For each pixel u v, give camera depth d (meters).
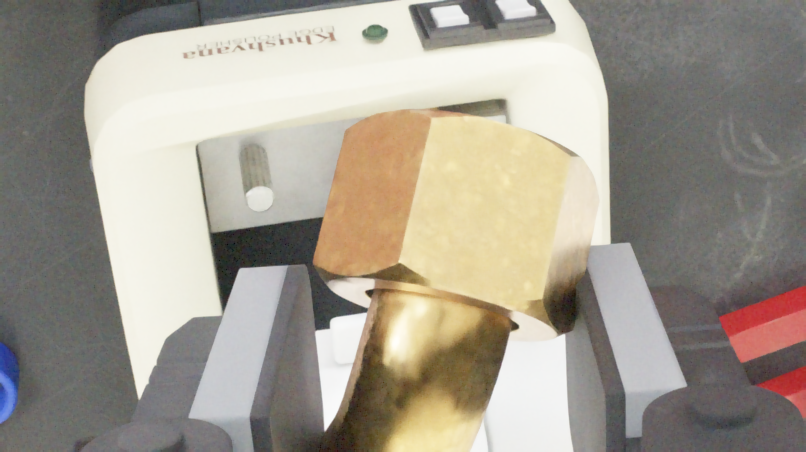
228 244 0.478
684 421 0.098
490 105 0.401
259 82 0.386
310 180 0.428
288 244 0.482
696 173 0.518
